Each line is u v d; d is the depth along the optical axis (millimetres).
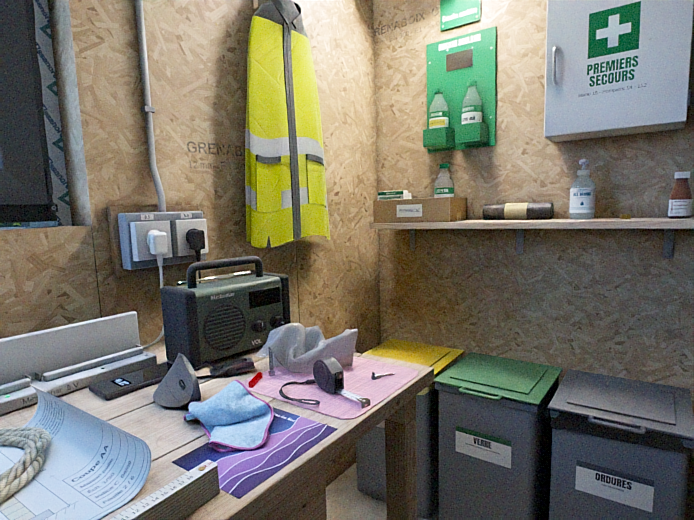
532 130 1460
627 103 1173
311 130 1395
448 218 1477
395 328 1881
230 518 440
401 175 1772
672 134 1242
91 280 939
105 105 944
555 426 1174
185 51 1091
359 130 1720
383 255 1871
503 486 1289
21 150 893
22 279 837
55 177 961
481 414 1303
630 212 1325
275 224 1290
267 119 1243
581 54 1222
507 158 1519
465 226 1433
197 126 1131
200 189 1148
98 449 541
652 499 1063
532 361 1555
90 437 558
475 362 1499
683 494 1028
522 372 1395
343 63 1615
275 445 567
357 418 636
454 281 1694
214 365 818
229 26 1195
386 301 1891
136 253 944
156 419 654
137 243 941
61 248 889
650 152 1277
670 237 1269
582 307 1437
